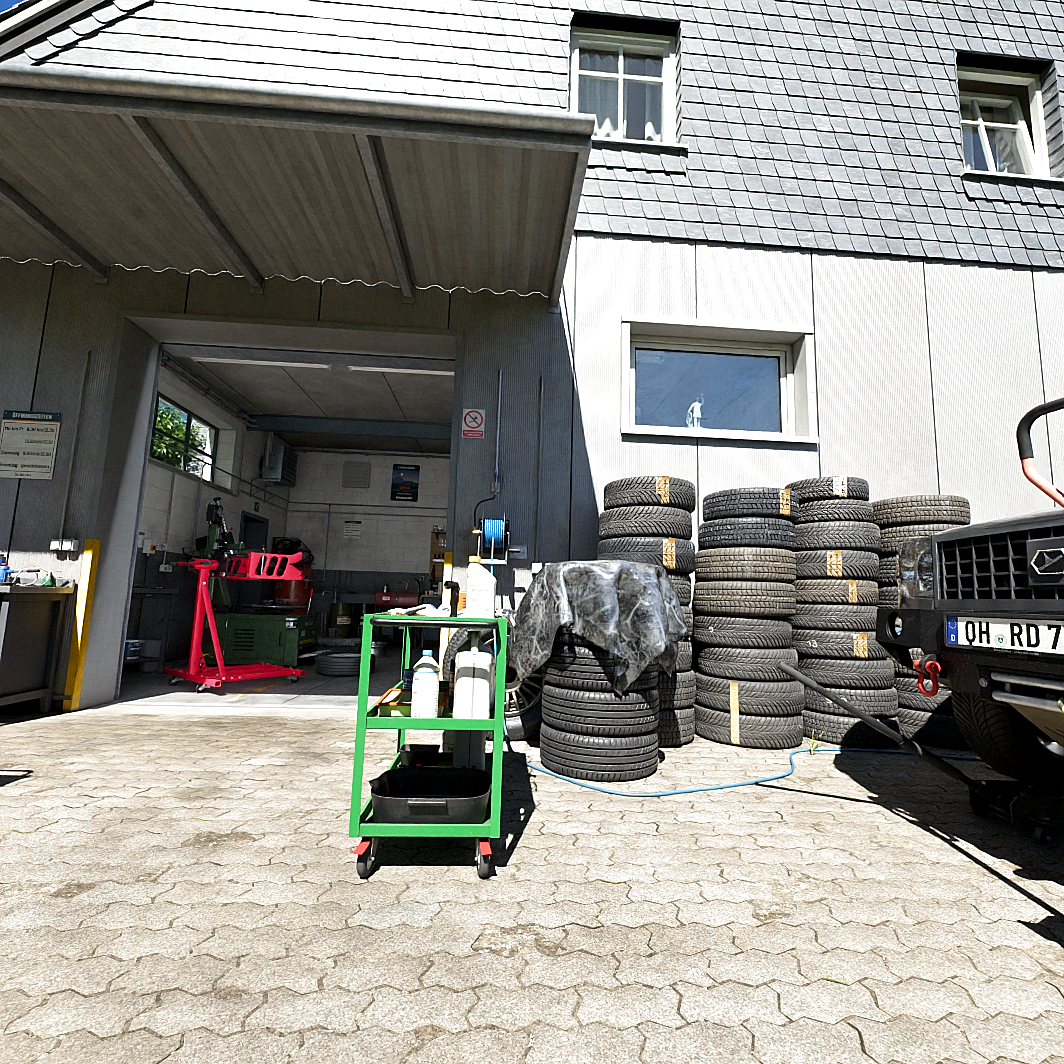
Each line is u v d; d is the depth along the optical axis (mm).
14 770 2470
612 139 4406
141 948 1278
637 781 2596
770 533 3423
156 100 2611
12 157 3037
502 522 3745
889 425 4335
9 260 4016
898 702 3633
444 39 4471
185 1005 1108
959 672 1935
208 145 2912
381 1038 1040
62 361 3947
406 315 4174
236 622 6131
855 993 1201
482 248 3758
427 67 4426
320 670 5661
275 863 1706
